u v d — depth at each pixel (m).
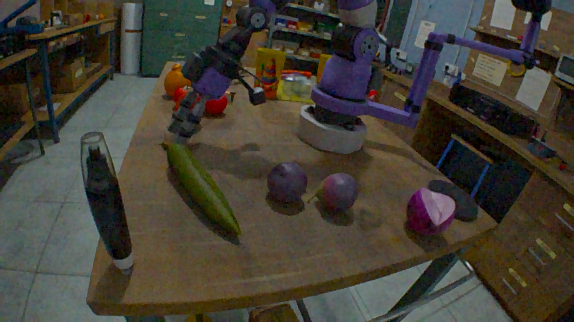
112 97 2.533
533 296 0.916
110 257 0.211
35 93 1.585
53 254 0.890
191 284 0.215
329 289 0.261
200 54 0.346
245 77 0.872
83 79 2.193
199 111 0.367
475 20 1.875
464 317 1.060
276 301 0.240
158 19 2.947
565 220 0.824
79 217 1.129
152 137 0.418
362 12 0.401
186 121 0.368
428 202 0.327
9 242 0.816
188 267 0.230
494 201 1.814
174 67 0.559
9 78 1.426
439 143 2.044
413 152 0.604
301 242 0.292
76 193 1.260
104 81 2.936
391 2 3.010
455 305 1.131
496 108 1.260
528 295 0.945
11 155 1.310
